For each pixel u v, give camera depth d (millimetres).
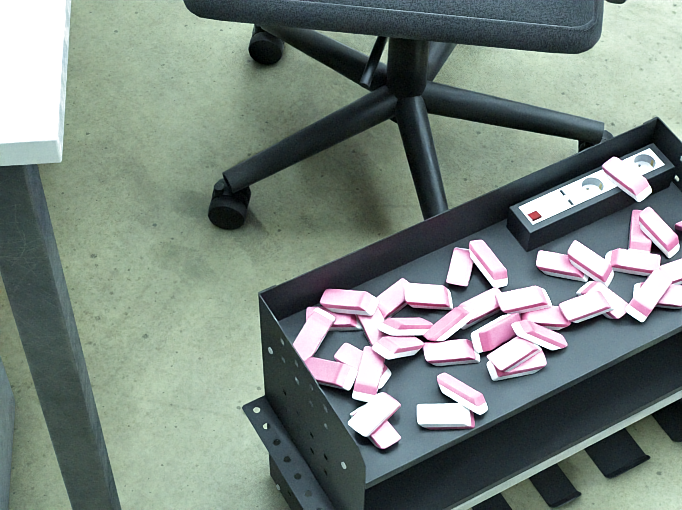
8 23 1018
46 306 1130
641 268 1433
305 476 1437
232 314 1769
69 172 1910
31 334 1159
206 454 1647
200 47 2057
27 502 1608
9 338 1744
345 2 1455
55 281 1110
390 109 1838
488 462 1463
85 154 1929
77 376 1214
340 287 1419
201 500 1611
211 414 1680
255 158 1810
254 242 1839
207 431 1666
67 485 1359
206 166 1918
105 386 1703
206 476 1630
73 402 1244
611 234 1476
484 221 1469
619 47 2064
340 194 1889
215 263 1817
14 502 1607
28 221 1046
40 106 968
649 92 2009
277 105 1988
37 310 1133
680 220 1488
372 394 1333
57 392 1230
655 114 1983
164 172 1911
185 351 1735
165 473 1632
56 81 982
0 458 1569
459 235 1464
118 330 1753
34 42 1006
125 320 1762
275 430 1470
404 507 1431
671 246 1450
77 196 1884
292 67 2034
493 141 1949
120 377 1711
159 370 1718
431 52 1894
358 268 1411
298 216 1866
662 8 2115
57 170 1912
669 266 1436
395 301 1407
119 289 1791
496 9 1444
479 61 2044
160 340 1744
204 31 2078
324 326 1377
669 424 1675
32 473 1630
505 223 1484
